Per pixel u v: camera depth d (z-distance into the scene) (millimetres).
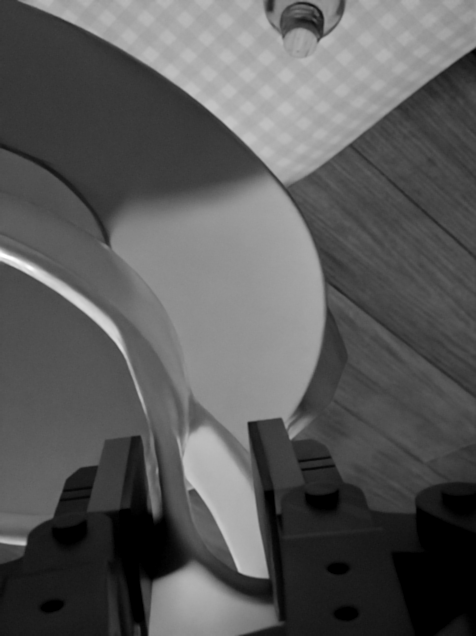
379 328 1449
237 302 296
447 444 1669
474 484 123
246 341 300
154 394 173
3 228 189
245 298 295
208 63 515
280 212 284
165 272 290
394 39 494
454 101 1118
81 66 264
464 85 1099
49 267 180
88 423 245
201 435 209
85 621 89
